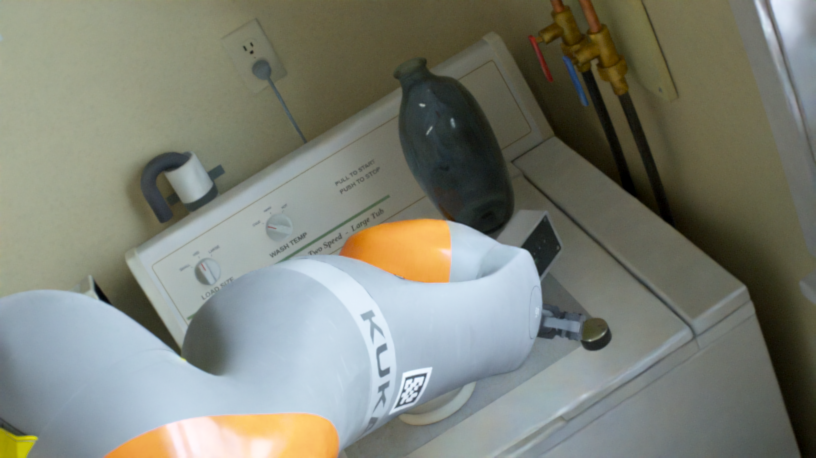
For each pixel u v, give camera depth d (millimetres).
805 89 1083
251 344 674
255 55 1854
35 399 546
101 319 594
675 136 1507
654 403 1347
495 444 1301
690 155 1492
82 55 1764
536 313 906
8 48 1718
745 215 1418
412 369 783
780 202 1283
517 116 1799
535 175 1739
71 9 1729
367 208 1776
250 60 1855
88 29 1751
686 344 1328
